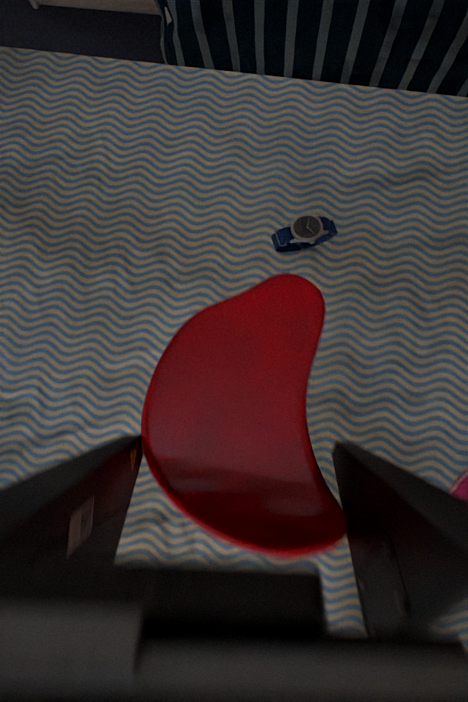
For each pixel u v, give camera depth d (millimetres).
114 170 537
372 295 491
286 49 1132
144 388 488
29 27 1623
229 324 162
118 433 481
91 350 499
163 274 510
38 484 92
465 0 960
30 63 571
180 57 1187
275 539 134
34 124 555
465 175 509
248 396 152
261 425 148
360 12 1013
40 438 485
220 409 150
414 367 475
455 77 1139
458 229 499
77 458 117
